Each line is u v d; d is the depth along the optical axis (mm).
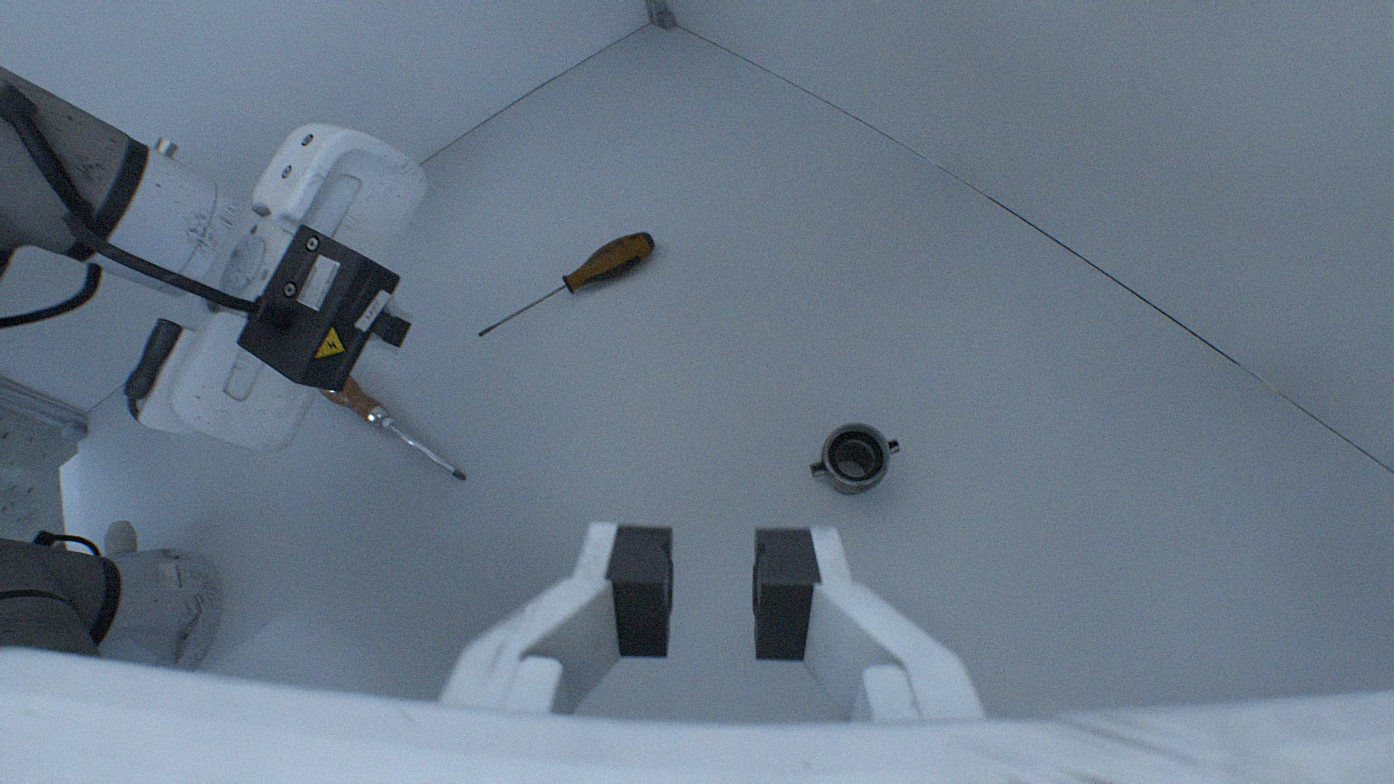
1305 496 363
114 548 430
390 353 550
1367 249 299
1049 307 469
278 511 484
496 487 466
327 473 496
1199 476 384
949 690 63
